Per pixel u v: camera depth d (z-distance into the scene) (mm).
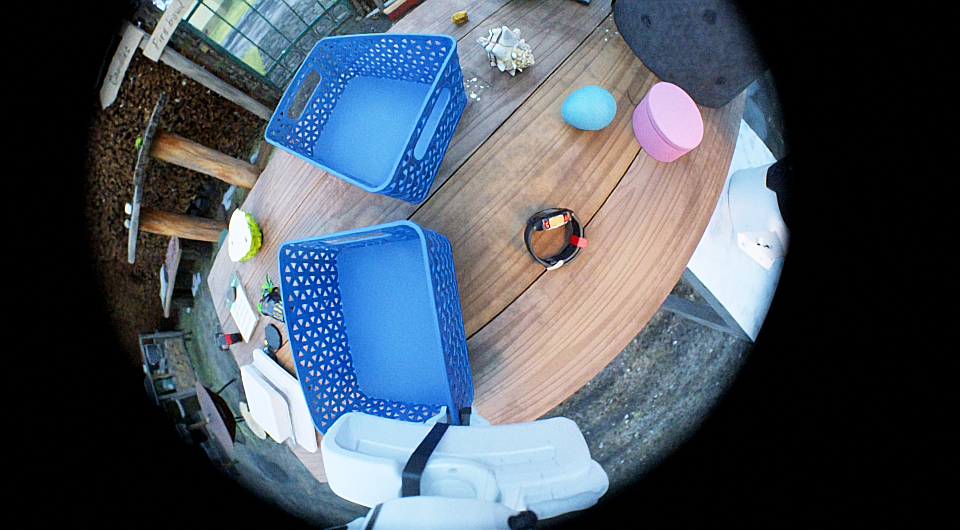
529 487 54
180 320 1967
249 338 371
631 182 241
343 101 409
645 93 253
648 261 212
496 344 250
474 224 295
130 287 1085
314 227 371
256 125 1760
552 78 305
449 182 317
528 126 301
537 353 231
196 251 1543
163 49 596
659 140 204
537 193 279
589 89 231
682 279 656
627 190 242
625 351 679
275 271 382
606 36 290
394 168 213
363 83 404
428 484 68
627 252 226
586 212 255
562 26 319
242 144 1761
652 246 214
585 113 235
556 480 53
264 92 1573
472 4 389
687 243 194
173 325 2113
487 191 299
